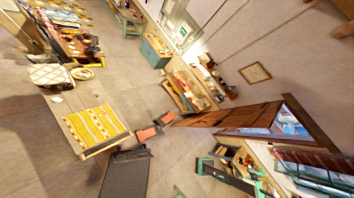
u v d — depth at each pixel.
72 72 1.423
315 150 1.502
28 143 1.404
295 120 7.873
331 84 1.141
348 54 0.992
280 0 1.132
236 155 2.211
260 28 1.342
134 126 2.149
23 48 1.808
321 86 1.197
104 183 1.398
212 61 2.025
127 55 2.878
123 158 1.616
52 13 1.504
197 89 2.566
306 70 1.223
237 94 1.843
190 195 2.085
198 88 2.604
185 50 2.358
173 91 2.722
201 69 2.299
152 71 3.063
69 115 1.232
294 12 1.103
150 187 1.831
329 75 1.124
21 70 1.692
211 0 1.586
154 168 1.989
